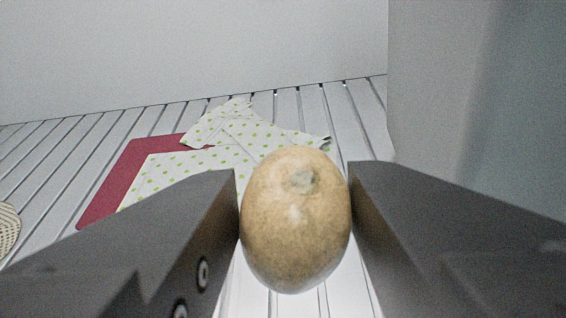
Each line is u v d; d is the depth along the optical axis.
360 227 0.094
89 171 0.609
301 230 0.085
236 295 0.364
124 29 0.685
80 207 0.541
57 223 0.506
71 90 0.777
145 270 0.054
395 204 0.072
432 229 0.060
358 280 0.357
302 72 0.746
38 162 0.666
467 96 0.197
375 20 0.672
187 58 0.725
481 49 0.174
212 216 0.082
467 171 0.223
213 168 0.550
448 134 0.236
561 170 0.213
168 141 0.647
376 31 0.686
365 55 0.720
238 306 0.354
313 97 0.711
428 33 0.258
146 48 0.711
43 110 0.812
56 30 0.687
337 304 0.339
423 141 0.303
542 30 0.155
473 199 0.072
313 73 0.747
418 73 0.297
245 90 0.775
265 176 0.097
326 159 0.101
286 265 0.088
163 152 0.617
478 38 0.176
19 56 0.724
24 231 0.503
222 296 0.367
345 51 0.714
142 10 0.661
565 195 0.228
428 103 0.276
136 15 0.667
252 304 0.353
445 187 0.080
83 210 0.522
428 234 0.058
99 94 0.783
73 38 0.698
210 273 0.077
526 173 0.217
